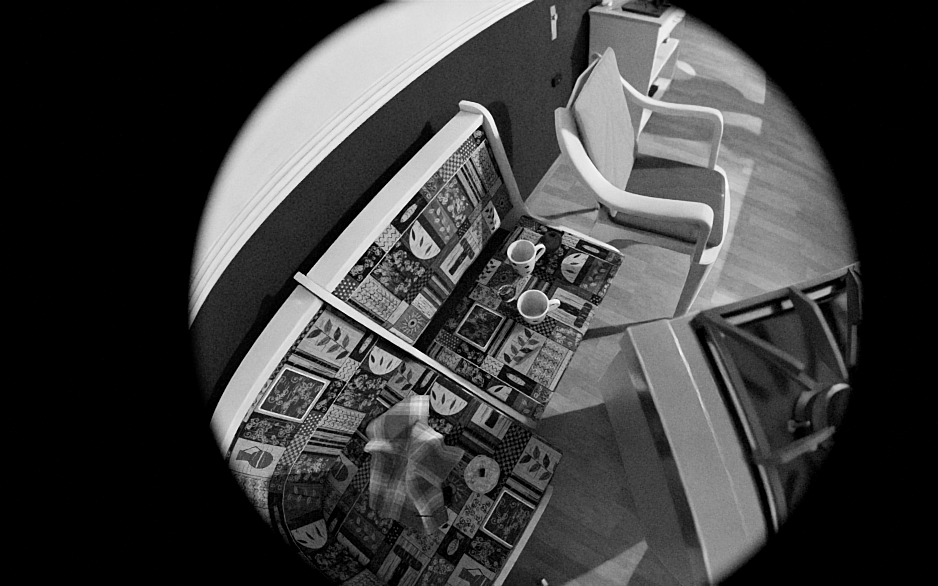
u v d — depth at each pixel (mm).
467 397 829
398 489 734
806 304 342
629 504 1040
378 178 771
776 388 364
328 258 621
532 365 842
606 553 979
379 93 642
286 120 501
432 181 733
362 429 815
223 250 491
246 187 492
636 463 556
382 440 791
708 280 1371
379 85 630
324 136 585
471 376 852
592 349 1298
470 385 856
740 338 347
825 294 379
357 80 588
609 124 878
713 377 355
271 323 569
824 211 1465
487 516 697
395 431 794
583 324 880
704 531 281
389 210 657
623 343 418
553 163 1731
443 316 1118
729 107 1899
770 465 287
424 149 735
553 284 939
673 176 1098
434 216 775
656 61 1533
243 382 520
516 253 940
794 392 358
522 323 896
